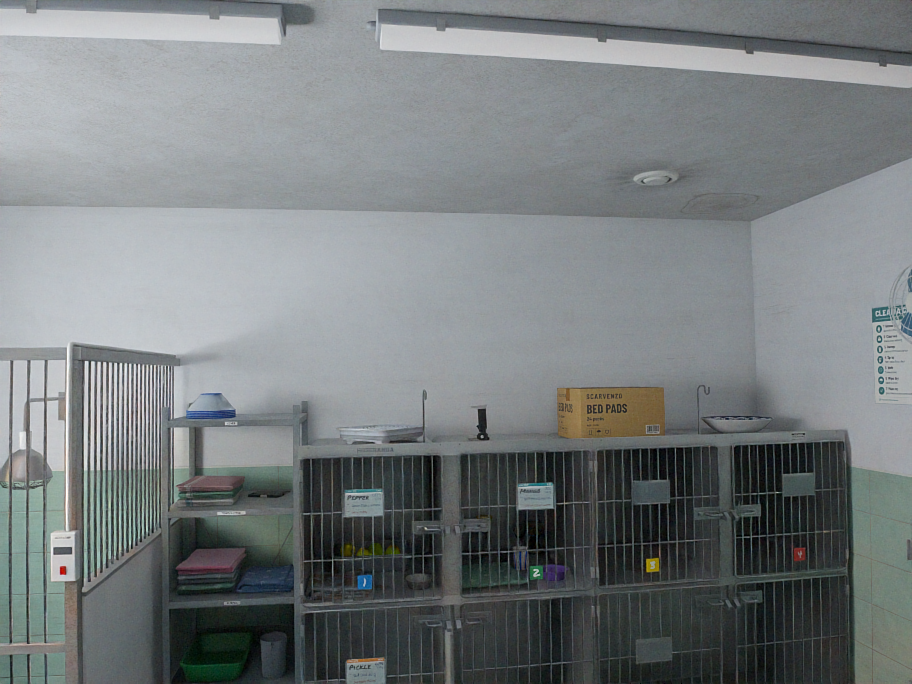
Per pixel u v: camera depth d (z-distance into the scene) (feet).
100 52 5.639
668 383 12.020
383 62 5.974
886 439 9.166
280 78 6.255
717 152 8.508
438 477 9.899
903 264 8.855
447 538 8.923
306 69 6.081
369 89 6.541
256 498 10.083
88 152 8.154
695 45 5.457
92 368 10.609
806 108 7.057
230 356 10.936
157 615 9.245
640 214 11.845
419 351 11.395
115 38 5.412
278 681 9.332
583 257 11.910
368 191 10.184
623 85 6.503
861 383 9.648
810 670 10.479
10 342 10.443
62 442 10.482
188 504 9.478
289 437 11.006
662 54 5.457
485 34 5.211
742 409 12.207
